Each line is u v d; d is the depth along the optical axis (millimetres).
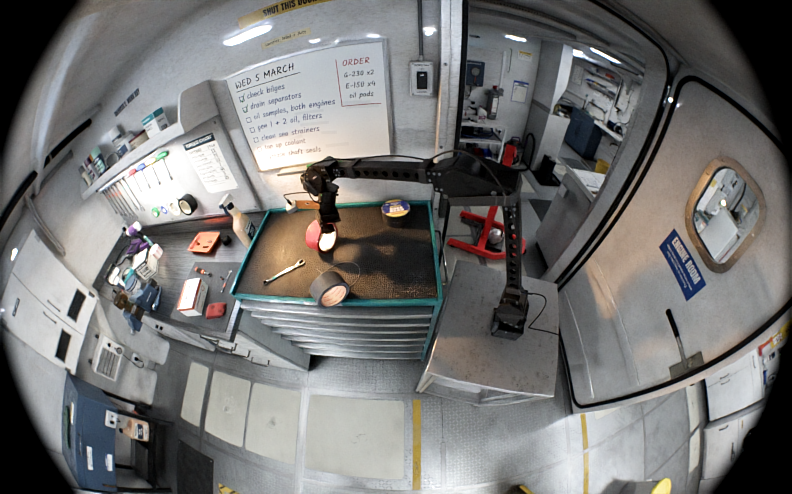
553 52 1642
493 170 401
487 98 2453
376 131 713
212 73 474
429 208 915
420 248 805
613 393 718
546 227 1799
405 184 896
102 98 292
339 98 617
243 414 1142
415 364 1425
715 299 232
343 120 678
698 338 284
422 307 701
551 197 2506
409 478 916
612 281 912
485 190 361
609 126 2467
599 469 638
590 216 1074
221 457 874
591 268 1108
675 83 257
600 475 597
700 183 299
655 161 539
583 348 1089
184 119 442
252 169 815
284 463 946
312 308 713
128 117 460
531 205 2406
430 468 954
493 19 1299
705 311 276
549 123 2262
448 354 644
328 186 661
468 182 368
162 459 655
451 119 673
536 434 992
